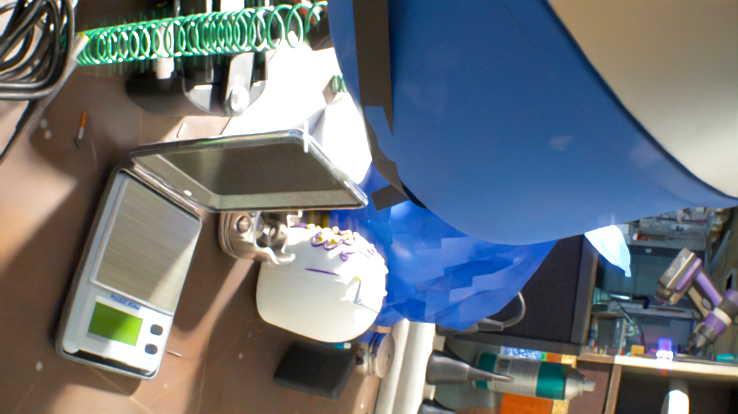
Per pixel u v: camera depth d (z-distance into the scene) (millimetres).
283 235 393
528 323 751
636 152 59
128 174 304
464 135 87
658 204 78
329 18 106
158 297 316
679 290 1363
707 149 55
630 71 52
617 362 1250
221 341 389
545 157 80
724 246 7080
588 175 78
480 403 1020
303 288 391
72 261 278
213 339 381
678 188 63
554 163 80
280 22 218
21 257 250
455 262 455
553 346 730
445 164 94
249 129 397
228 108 306
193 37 219
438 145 92
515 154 83
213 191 341
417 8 83
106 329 287
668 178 61
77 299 272
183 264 333
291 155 286
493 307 497
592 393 1271
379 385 625
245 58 314
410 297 486
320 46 136
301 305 391
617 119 57
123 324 298
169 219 320
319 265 392
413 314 492
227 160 299
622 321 8196
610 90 56
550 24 54
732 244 7300
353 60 99
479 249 450
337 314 387
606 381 1267
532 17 55
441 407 616
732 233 6723
